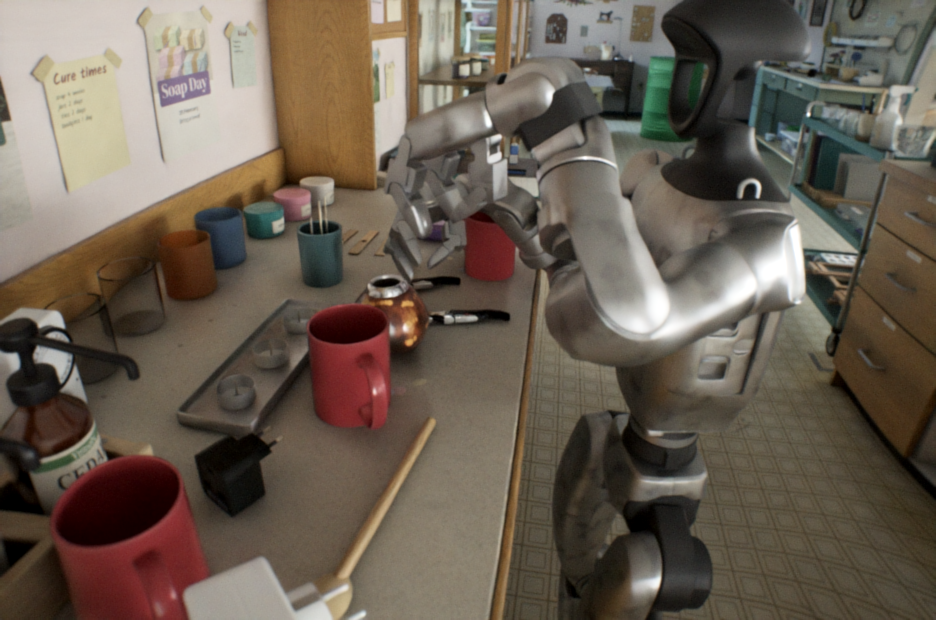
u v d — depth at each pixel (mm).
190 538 356
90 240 756
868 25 4662
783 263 428
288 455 517
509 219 755
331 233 807
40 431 369
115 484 376
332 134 1262
